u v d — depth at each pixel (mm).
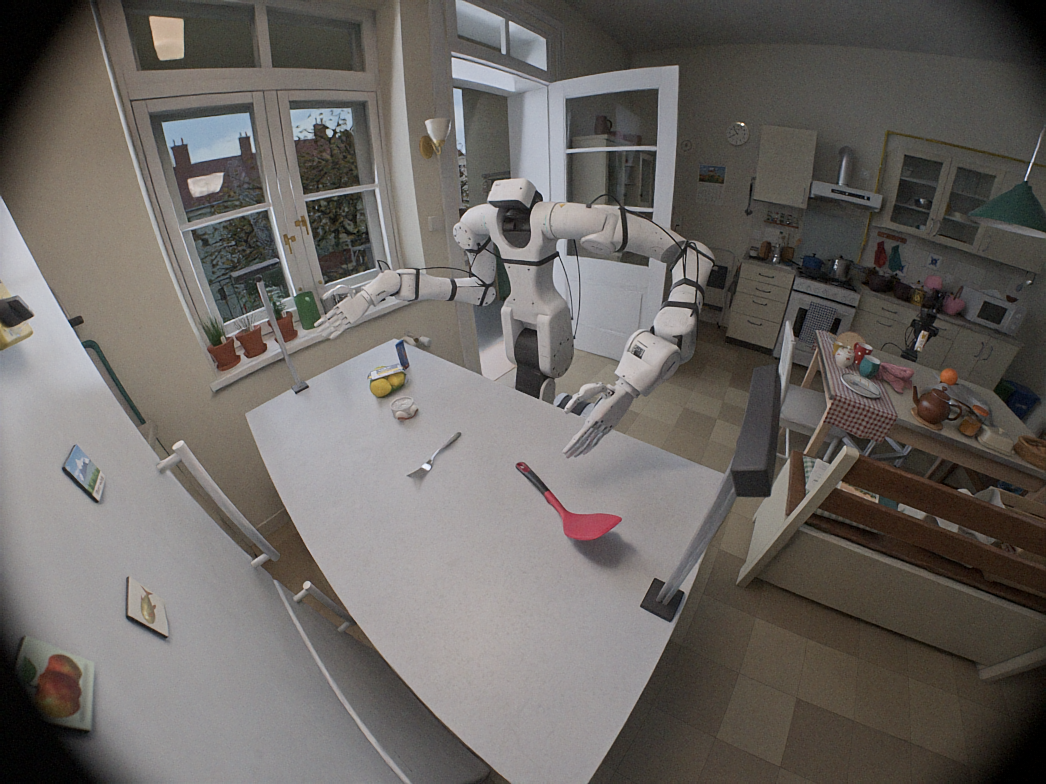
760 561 999
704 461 1765
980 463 690
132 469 246
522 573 531
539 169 2370
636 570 526
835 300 2174
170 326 795
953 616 562
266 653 292
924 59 1132
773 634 917
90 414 199
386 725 420
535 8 1489
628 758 647
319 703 304
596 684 366
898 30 1030
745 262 2561
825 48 1555
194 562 280
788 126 2123
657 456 770
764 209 2650
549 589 504
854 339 1277
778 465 1678
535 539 592
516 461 773
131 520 198
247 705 181
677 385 2454
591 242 760
